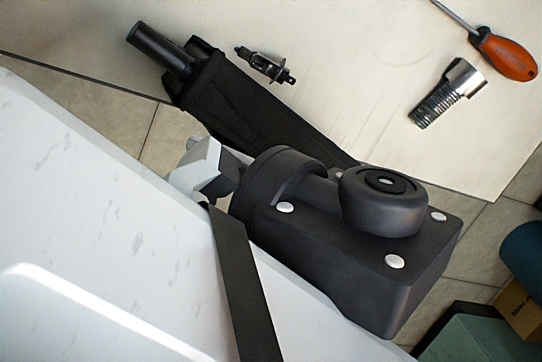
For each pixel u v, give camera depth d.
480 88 0.387
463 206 1.623
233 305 0.089
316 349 0.112
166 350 0.082
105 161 0.093
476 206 1.640
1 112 0.081
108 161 0.094
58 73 1.040
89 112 1.107
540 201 1.694
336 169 0.177
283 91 0.375
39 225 0.074
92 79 0.333
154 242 0.091
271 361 0.085
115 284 0.078
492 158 0.476
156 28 0.324
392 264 0.123
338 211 0.142
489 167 0.483
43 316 0.069
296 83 0.374
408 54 0.386
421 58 0.391
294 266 0.137
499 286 1.952
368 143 0.426
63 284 0.072
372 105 0.404
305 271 0.135
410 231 0.138
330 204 0.144
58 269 0.072
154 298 0.083
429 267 0.129
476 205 1.637
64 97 1.073
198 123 1.194
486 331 1.805
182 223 0.100
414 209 0.134
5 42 0.305
